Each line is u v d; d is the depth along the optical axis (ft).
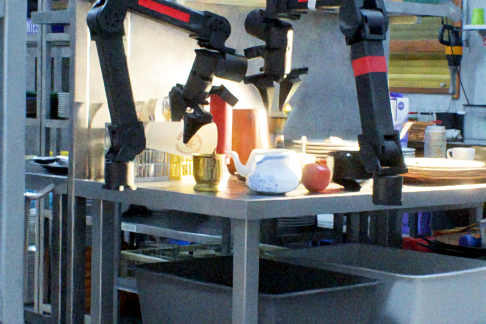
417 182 10.151
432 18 25.690
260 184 8.749
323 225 24.348
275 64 9.087
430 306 9.977
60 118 16.985
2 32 4.349
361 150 8.272
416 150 13.621
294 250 11.166
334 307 9.213
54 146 19.345
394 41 25.991
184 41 10.483
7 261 4.406
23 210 4.437
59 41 16.674
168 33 10.363
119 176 8.846
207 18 9.059
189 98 9.164
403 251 11.328
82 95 9.803
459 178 10.070
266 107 9.277
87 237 17.606
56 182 9.971
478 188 10.044
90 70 9.862
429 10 11.285
